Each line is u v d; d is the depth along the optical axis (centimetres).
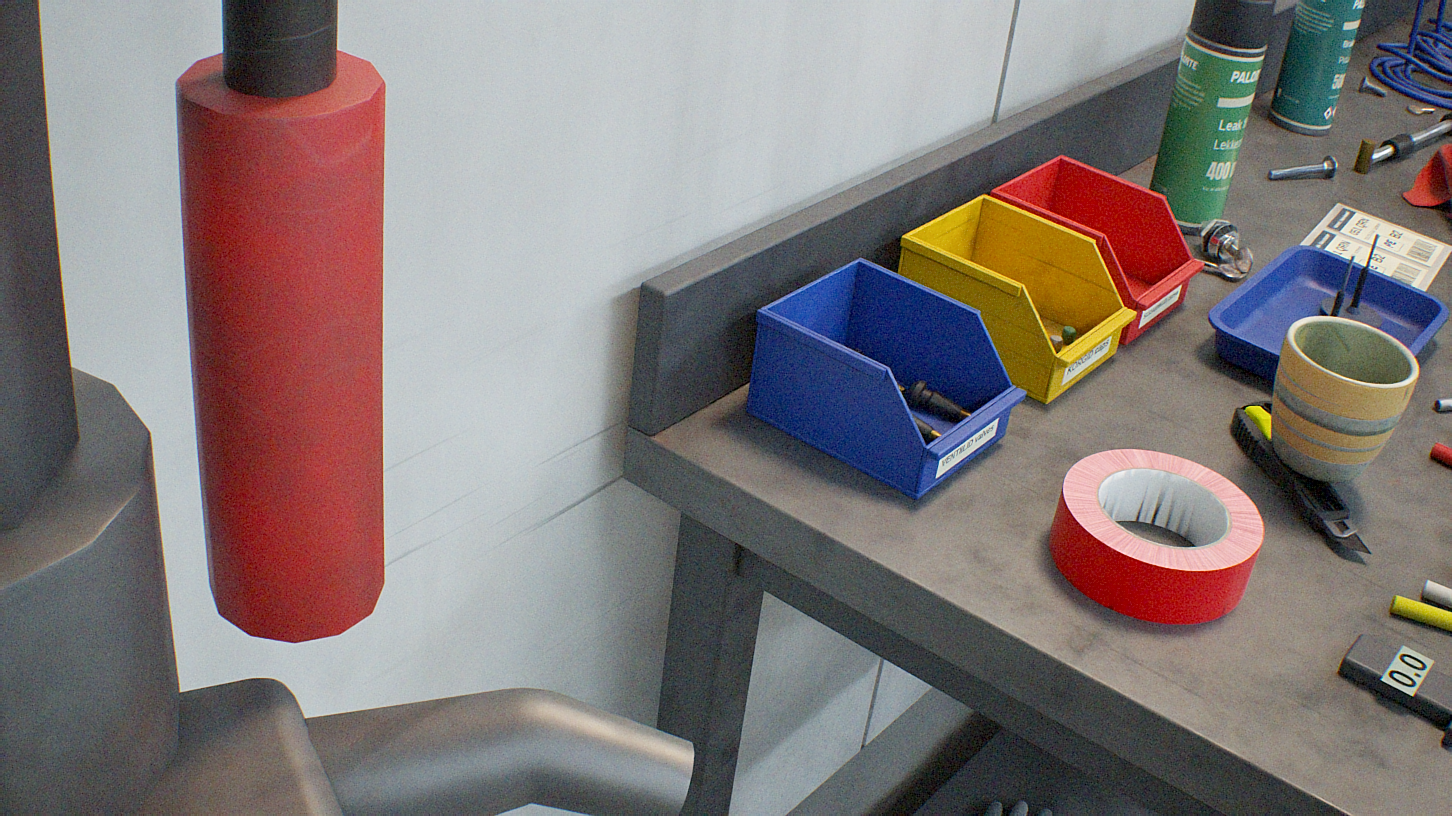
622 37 87.2
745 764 142.0
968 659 89.4
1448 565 96.8
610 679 116.1
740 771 141.8
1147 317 117.6
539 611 104.8
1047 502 98.0
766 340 99.4
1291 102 159.0
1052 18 128.9
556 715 23.0
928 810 171.4
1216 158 130.7
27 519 17.9
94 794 19.2
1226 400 111.2
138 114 64.1
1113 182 123.3
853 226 108.2
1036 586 90.7
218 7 65.1
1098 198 124.7
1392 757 81.1
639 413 98.8
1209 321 115.2
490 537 97.0
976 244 118.9
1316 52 155.4
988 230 117.8
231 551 21.9
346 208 19.5
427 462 89.2
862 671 154.9
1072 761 92.0
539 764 22.6
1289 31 167.9
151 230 67.2
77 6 59.5
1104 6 136.1
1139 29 144.4
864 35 107.0
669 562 115.8
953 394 105.0
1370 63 185.3
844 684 152.6
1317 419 97.1
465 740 22.4
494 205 84.7
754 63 98.2
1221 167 131.3
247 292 19.5
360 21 71.8
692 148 96.9
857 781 167.4
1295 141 157.9
